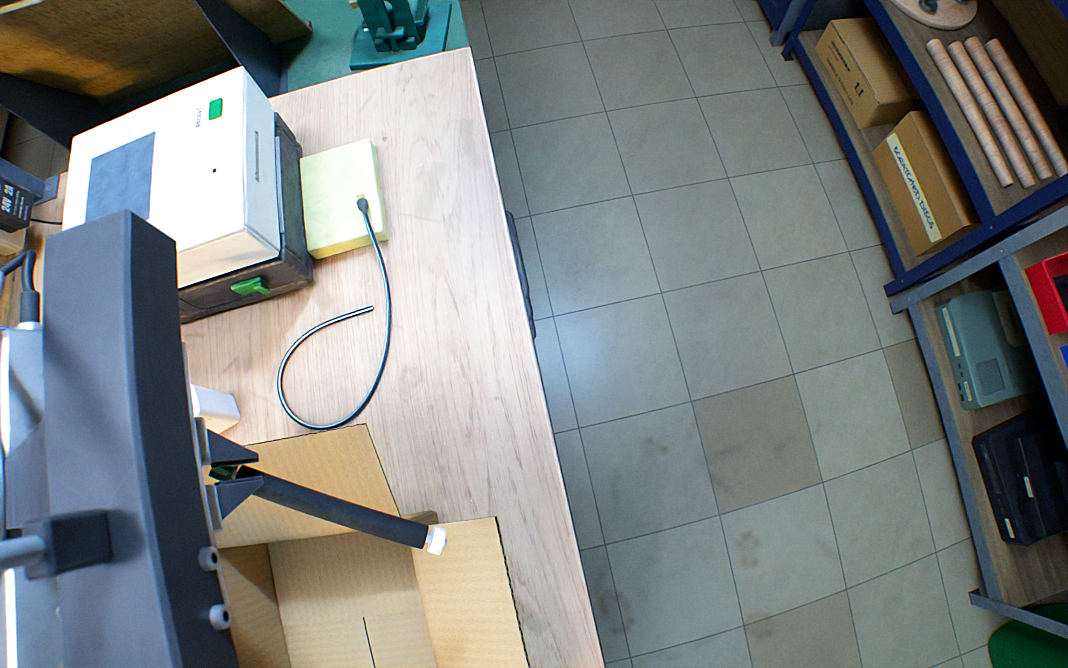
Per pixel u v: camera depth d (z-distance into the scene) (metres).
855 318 1.442
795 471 1.334
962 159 1.044
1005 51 1.116
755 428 1.369
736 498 1.322
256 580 0.454
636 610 1.253
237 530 0.400
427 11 0.763
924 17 1.116
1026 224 0.988
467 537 0.370
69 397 0.107
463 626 0.363
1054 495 1.049
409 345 0.552
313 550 0.490
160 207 0.428
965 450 1.211
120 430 0.106
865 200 1.543
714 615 1.241
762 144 1.600
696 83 1.668
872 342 1.421
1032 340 0.942
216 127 0.448
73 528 0.090
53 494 0.101
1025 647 1.060
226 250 0.442
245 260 0.469
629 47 1.713
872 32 1.424
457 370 0.544
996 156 0.996
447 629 0.371
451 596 0.373
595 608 1.258
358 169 0.581
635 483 1.342
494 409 0.532
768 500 1.317
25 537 0.082
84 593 0.096
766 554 1.278
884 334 1.426
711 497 1.325
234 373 0.548
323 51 0.764
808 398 1.385
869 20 1.435
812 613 1.228
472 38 1.740
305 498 0.268
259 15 0.643
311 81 0.748
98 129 0.460
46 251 0.116
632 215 1.542
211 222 0.420
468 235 0.584
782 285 1.474
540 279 1.496
